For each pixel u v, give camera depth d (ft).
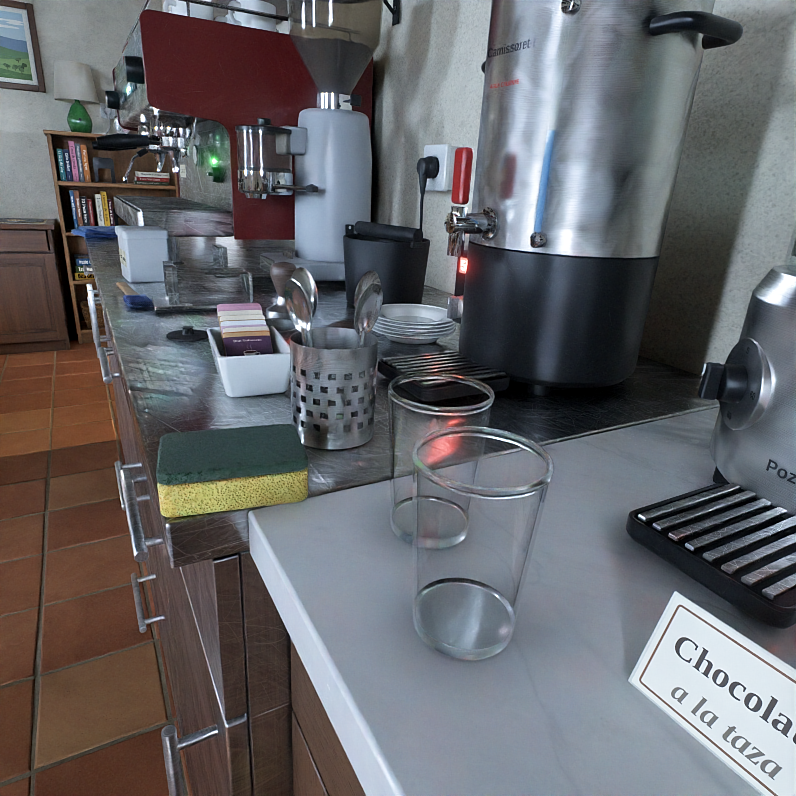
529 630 0.923
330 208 3.682
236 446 1.262
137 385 1.882
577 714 0.779
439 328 2.512
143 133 4.941
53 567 5.431
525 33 1.672
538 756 0.718
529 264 1.842
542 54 1.649
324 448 1.501
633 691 0.820
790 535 1.099
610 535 1.194
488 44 1.867
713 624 0.769
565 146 1.690
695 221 2.282
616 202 1.729
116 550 5.724
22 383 9.943
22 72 11.030
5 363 10.915
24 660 4.396
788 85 1.931
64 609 4.926
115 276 3.772
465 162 1.762
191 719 2.482
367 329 1.442
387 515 1.222
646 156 1.699
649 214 1.788
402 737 0.733
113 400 9.445
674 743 0.745
